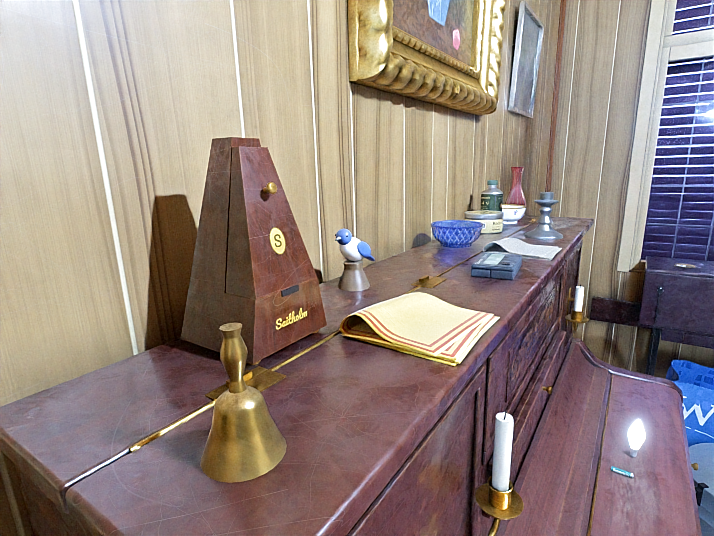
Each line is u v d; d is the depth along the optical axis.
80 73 0.383
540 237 1.006
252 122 0.555
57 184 0.378
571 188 2.275
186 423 0.309
